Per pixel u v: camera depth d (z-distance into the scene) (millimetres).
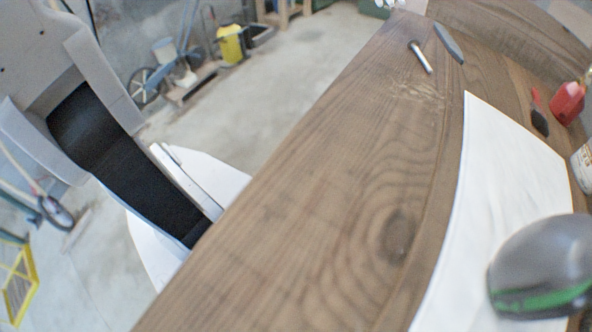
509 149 202
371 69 295
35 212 995
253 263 161
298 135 231
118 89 278
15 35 100
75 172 267
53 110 235
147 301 829
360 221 175
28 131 168
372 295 140
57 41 161
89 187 1223
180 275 156
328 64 1790
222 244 171
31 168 877
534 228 89
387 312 131
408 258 155
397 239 163
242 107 1534
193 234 552
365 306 136
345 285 147
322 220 179
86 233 1024
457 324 112
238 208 189
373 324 128
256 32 2045
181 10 1465
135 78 1444
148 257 618
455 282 133
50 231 1010
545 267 60
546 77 319
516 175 180
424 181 191
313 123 239
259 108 1516
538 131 216
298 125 238
